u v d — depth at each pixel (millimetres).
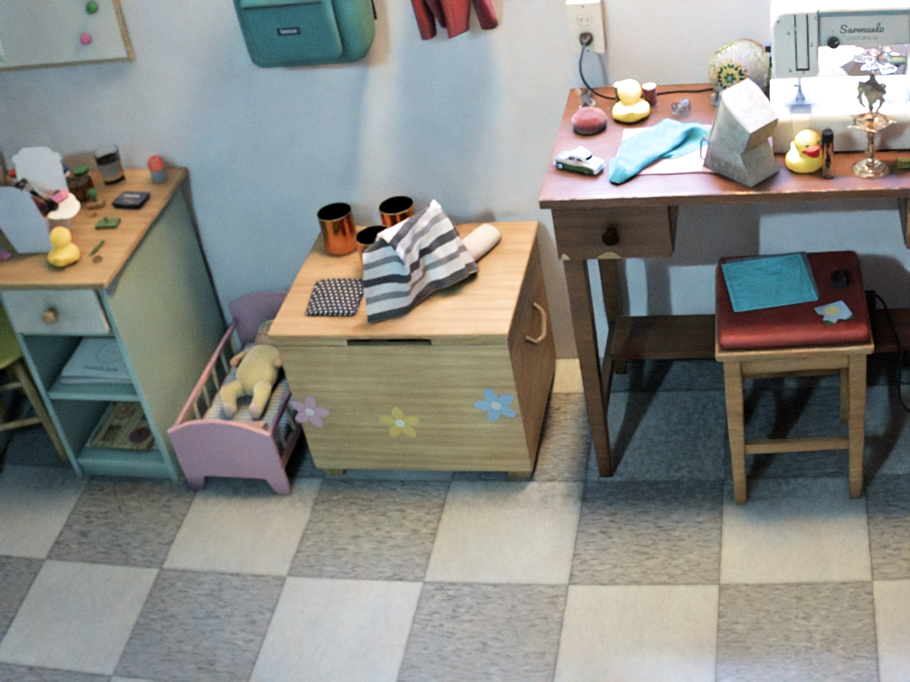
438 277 2599
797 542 2527
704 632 2340
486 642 2343
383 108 2764
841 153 2382
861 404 2481
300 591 2470
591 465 2764
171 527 2637
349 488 2733
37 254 2560
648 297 2992
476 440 2674
